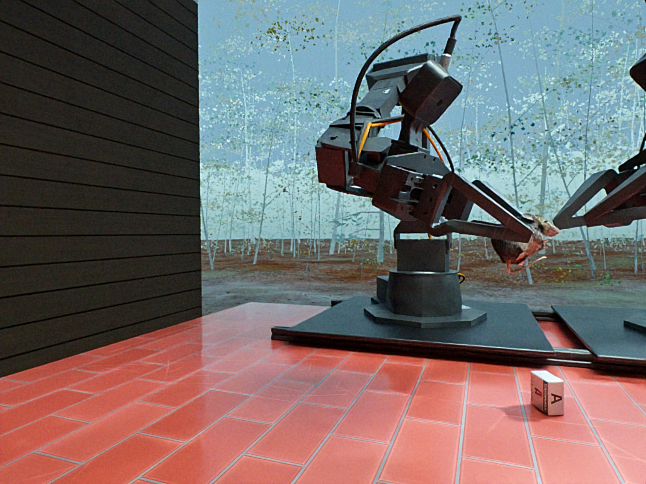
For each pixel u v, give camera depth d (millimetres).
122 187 2019
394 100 575
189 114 2486
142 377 529
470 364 571
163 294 2279
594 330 648
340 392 475
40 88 1644
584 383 496
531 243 339
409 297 727
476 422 397
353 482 303
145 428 390
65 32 1743
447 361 585
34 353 1620
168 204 2317
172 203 2347
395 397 459
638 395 459
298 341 693
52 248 1688
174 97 2364
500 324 695
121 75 2015
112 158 1965
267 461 332
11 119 1542
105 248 1927
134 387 495
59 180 1717
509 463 327
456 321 681
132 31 2079
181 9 2421
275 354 625
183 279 2433
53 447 357
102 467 326
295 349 651
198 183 2564
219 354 628
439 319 695
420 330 657
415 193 362
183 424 398
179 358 609
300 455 341
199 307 2571
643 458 332
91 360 603
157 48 2240
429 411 422
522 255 338
